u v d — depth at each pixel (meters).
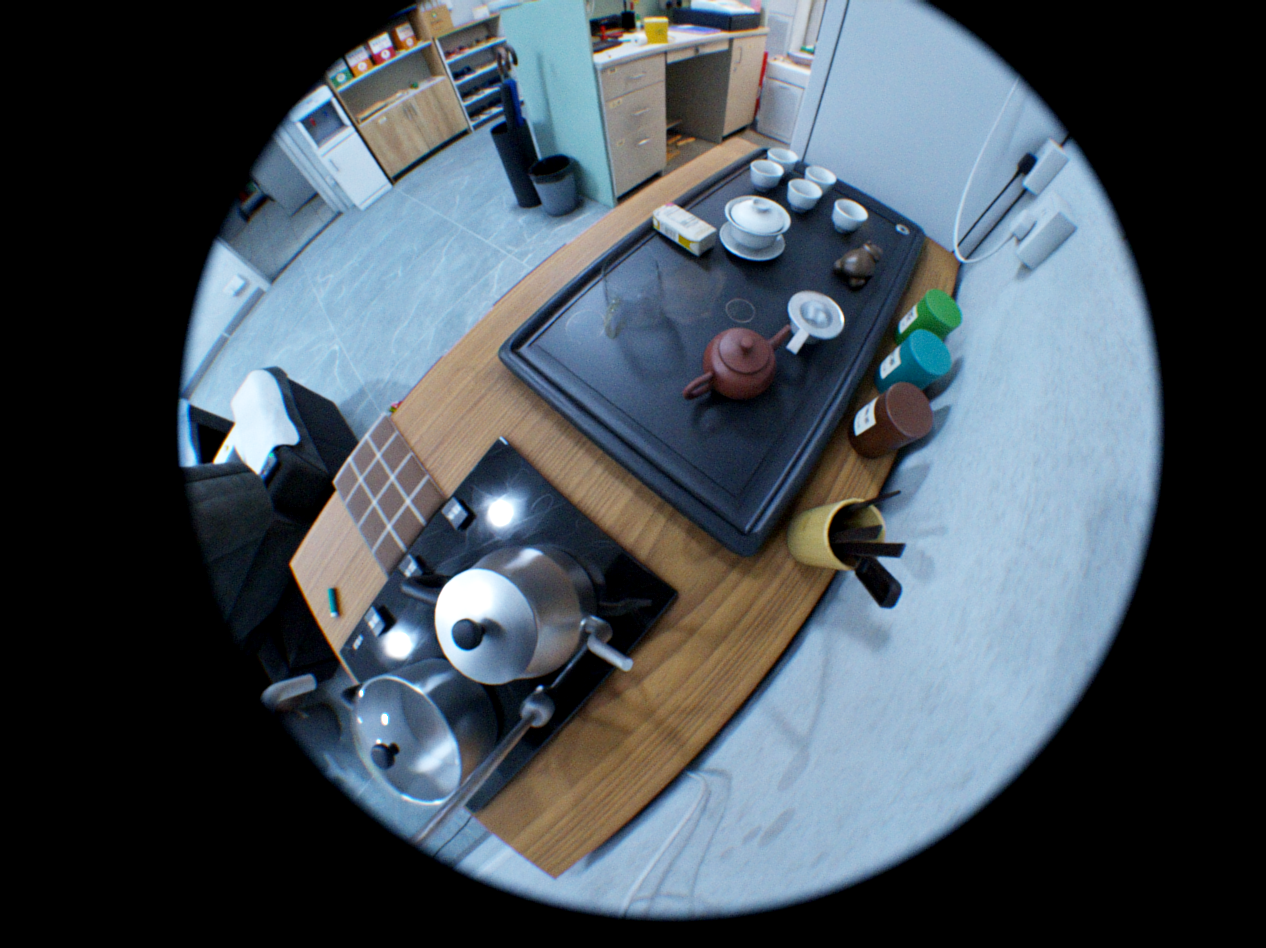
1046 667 0.090
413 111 1.594
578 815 0.243
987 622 0.145
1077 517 0.121
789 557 0.355
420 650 0.298
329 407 1.089
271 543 0.523
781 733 0.241
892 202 0.600
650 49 0.948
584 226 1.537
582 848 0.224
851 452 0.396
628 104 1.125
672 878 0.154
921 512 0.304
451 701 0.229
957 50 0.271
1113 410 0.120
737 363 0.341
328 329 1.378
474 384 0.430
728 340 0.350
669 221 0.454
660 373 0.406
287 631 0.641
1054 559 0.123
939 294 0.373
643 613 0.325
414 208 1.723
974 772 0.083
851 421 0.400
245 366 1.328
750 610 0.336
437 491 0.373
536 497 0.367
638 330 0.427
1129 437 0.102
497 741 0.266
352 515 0.359
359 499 0.366
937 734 0.120
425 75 1.585
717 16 1.063
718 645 0.323
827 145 0.591
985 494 0.221
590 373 0.406
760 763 0.226
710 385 0.400
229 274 1.243
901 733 0.142
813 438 0.371
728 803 0.205
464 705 0.238
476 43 1.633
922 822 0.082
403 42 1.199
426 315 1.366
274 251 1.789
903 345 0.361
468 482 0.371
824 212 0.525
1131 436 0.101
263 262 1.752
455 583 0.216
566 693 0.292
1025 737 0.075
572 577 0.288
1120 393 0.117
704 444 0.376
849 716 0.193
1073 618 0.092
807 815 0.140
